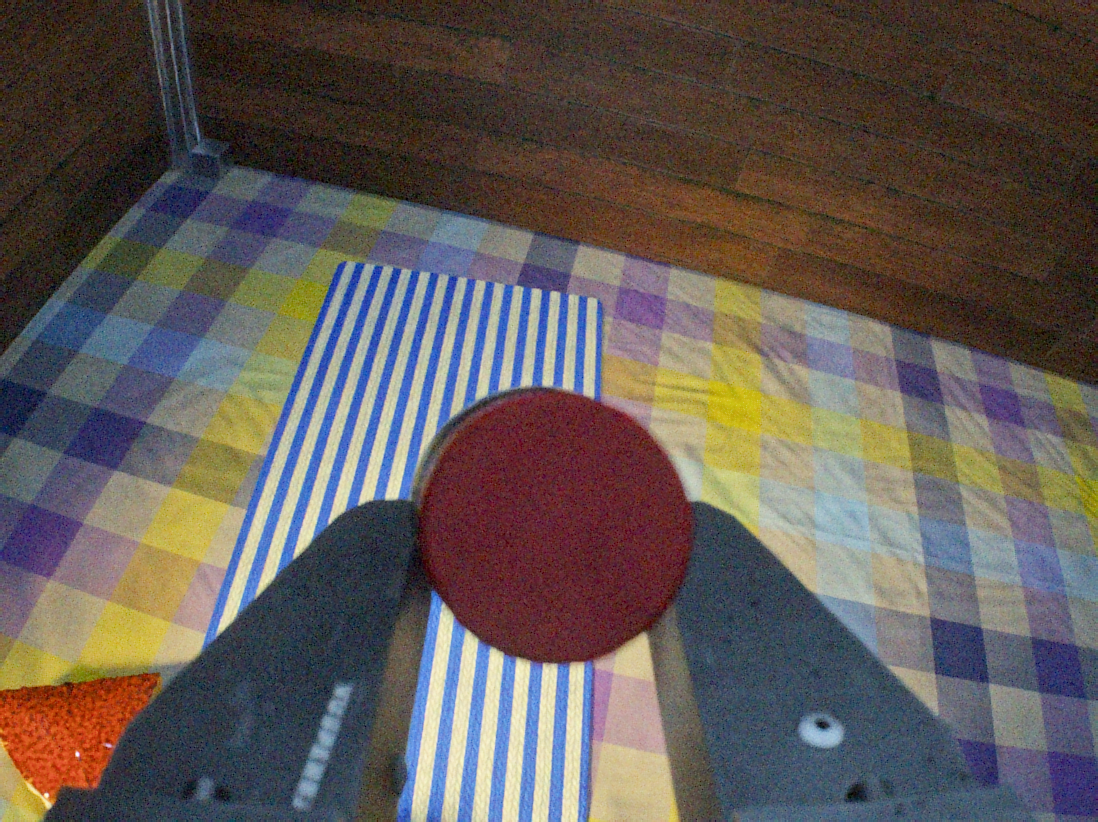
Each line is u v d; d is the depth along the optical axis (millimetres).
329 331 778
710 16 710
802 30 700
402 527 134
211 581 589
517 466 73
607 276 908
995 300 880
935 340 935
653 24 727
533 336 818
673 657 116
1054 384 922
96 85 728
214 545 609
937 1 647
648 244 928
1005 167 754
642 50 750
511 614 72
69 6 643
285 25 792
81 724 461
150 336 742
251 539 615
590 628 72
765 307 919
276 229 876
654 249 932
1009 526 754
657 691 131
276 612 113
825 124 768
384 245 884
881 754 90
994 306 887
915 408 847
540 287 877
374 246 881
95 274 786
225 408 700
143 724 92
